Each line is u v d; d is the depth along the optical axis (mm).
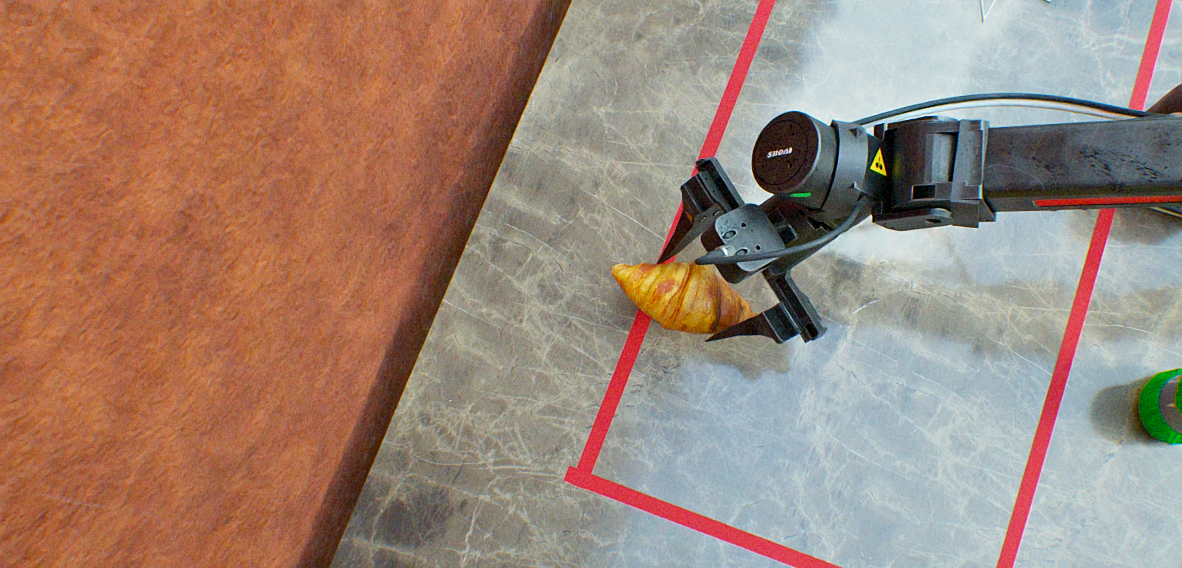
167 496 670
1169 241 1038
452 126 973
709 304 925
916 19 1080
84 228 492
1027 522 979
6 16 397
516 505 970
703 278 933
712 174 905
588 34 1068
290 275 740
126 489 615
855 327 1013
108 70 469
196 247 600
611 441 985
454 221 1087
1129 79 1073
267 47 600
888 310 1017
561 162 1039
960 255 1030
